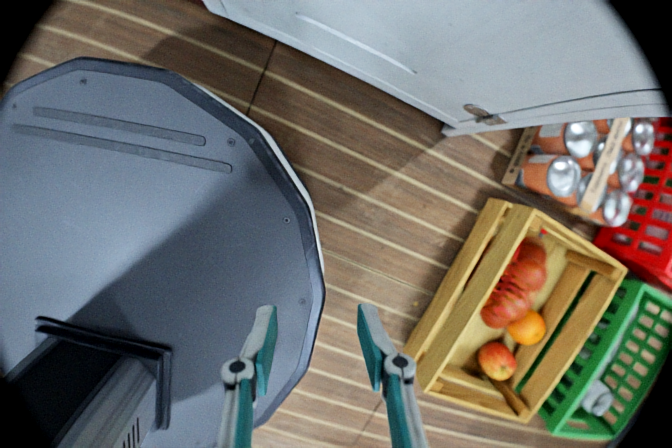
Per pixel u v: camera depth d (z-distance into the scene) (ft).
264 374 0.548
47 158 0.990
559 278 2.181
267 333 0.619
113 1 1.592
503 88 0.996
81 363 1.005
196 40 1.693
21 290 1.087
